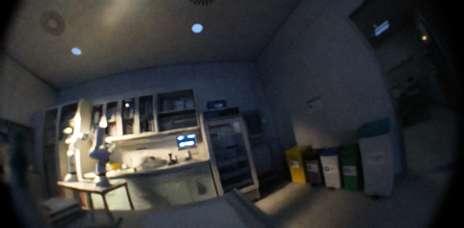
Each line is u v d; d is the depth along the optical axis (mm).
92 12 699
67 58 949
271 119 2780
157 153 1903
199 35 1921
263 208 1320
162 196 1245
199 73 2620
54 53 666
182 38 1875
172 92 2018
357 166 814
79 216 135
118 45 1435
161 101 2163
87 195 805
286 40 1980
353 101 1074
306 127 1914
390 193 354
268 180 2266
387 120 570
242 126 1792
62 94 1370
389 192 366
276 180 2136
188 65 2607
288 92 2238
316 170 1378
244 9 1555
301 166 1652
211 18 1626
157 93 1890
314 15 1272
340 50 1101
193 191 1387
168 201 1244
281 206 1232
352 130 1111
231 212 264
